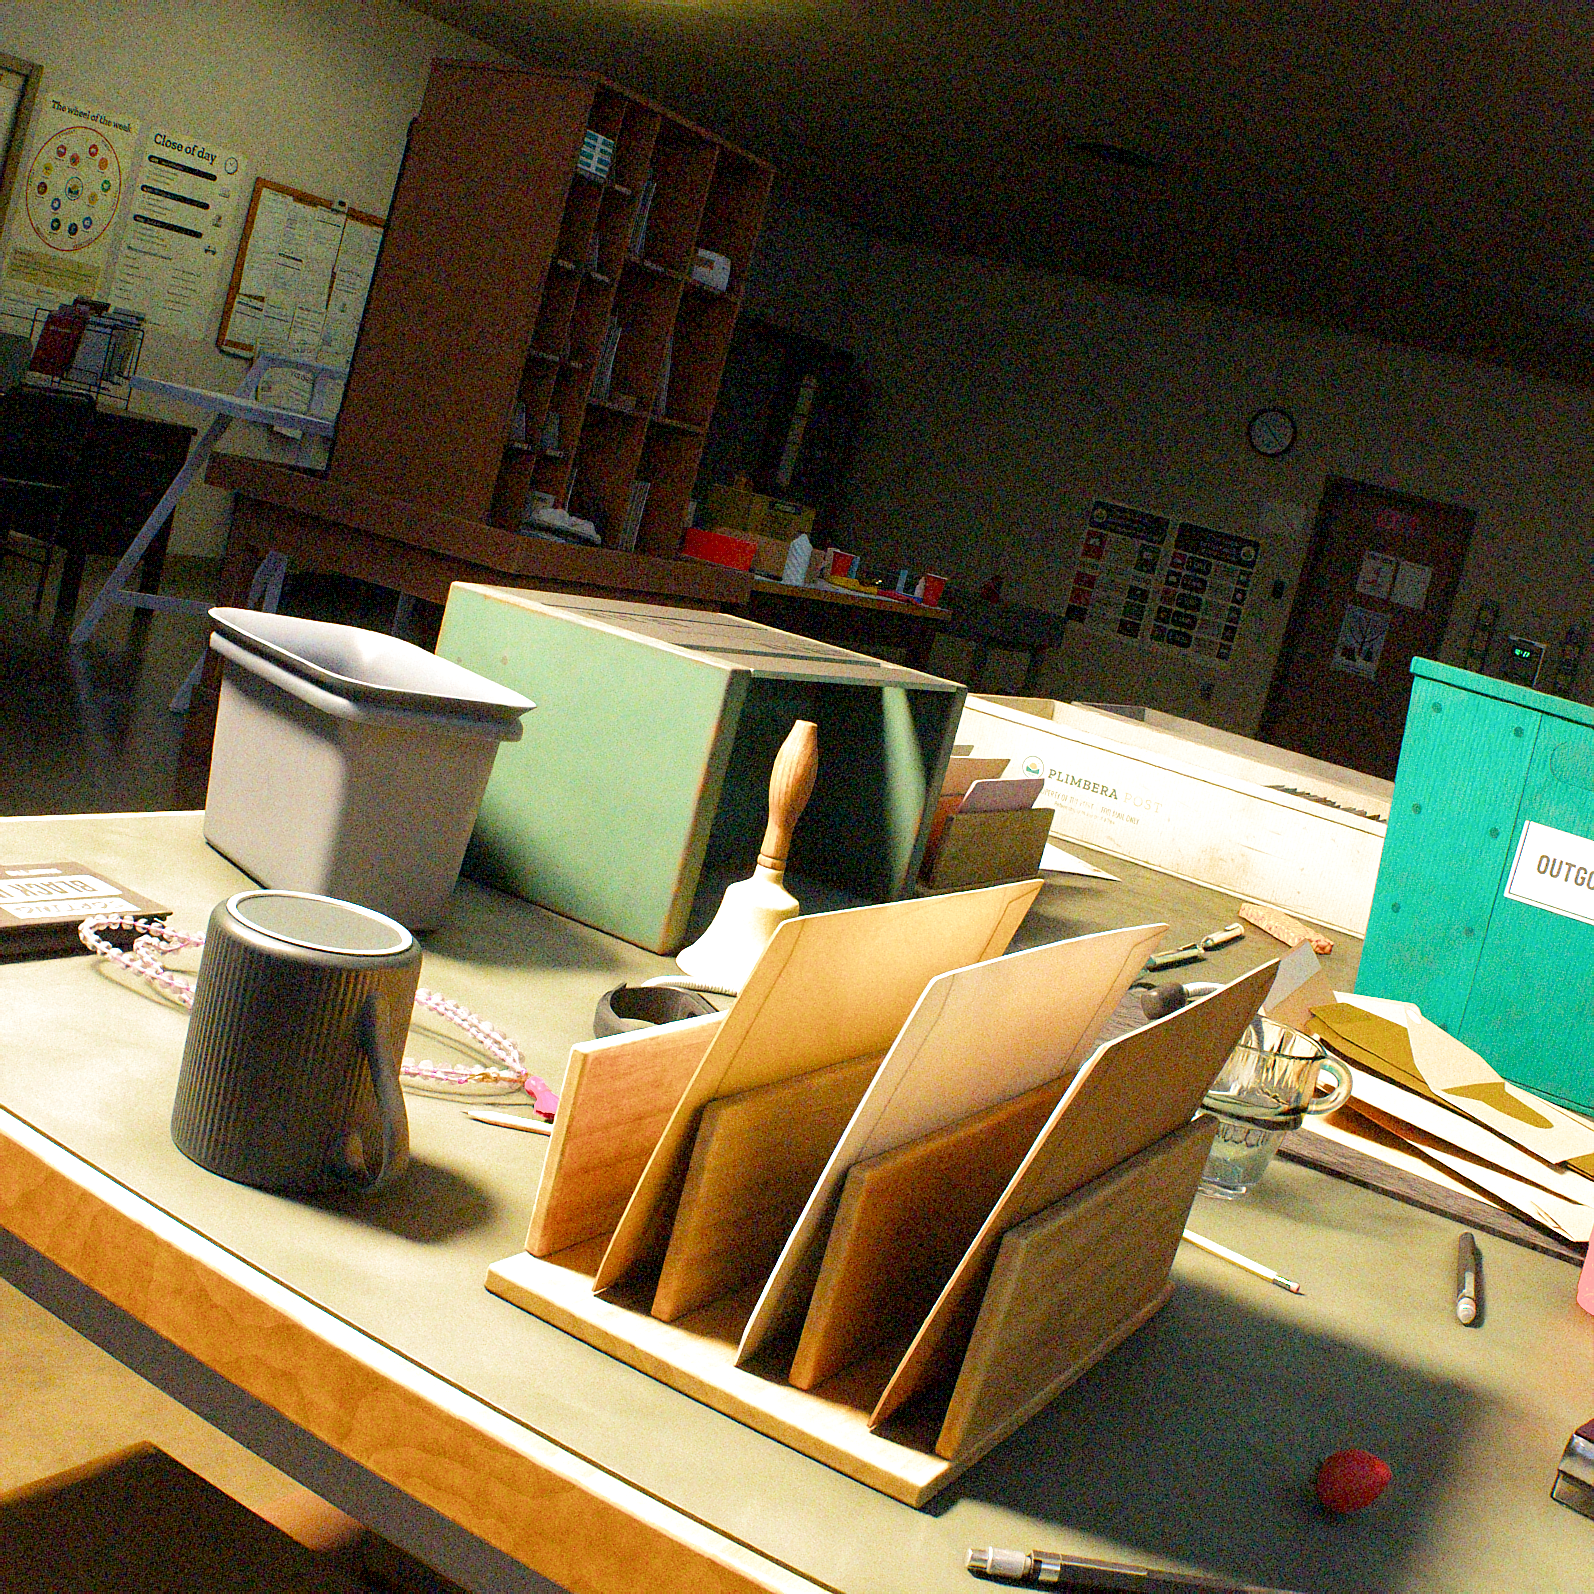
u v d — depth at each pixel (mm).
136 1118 697
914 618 6629
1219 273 11092
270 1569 1100
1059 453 12875
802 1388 601
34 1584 1010
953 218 11739
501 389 4692
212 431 6413
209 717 5055
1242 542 12263
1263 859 1916
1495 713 1333
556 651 1170
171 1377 686
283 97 8534
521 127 4657
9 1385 1848
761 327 12350
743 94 9435
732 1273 658
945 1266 681
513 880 1189
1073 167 9189
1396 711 11891
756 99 9488
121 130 7795
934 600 6732
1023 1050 688
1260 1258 862
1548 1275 930
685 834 1127
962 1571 529
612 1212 686
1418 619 11807
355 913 722
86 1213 634
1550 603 11294
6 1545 1038
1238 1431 667
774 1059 647
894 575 7561
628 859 1147
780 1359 621
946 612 6745
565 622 1167
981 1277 581
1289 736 12241
